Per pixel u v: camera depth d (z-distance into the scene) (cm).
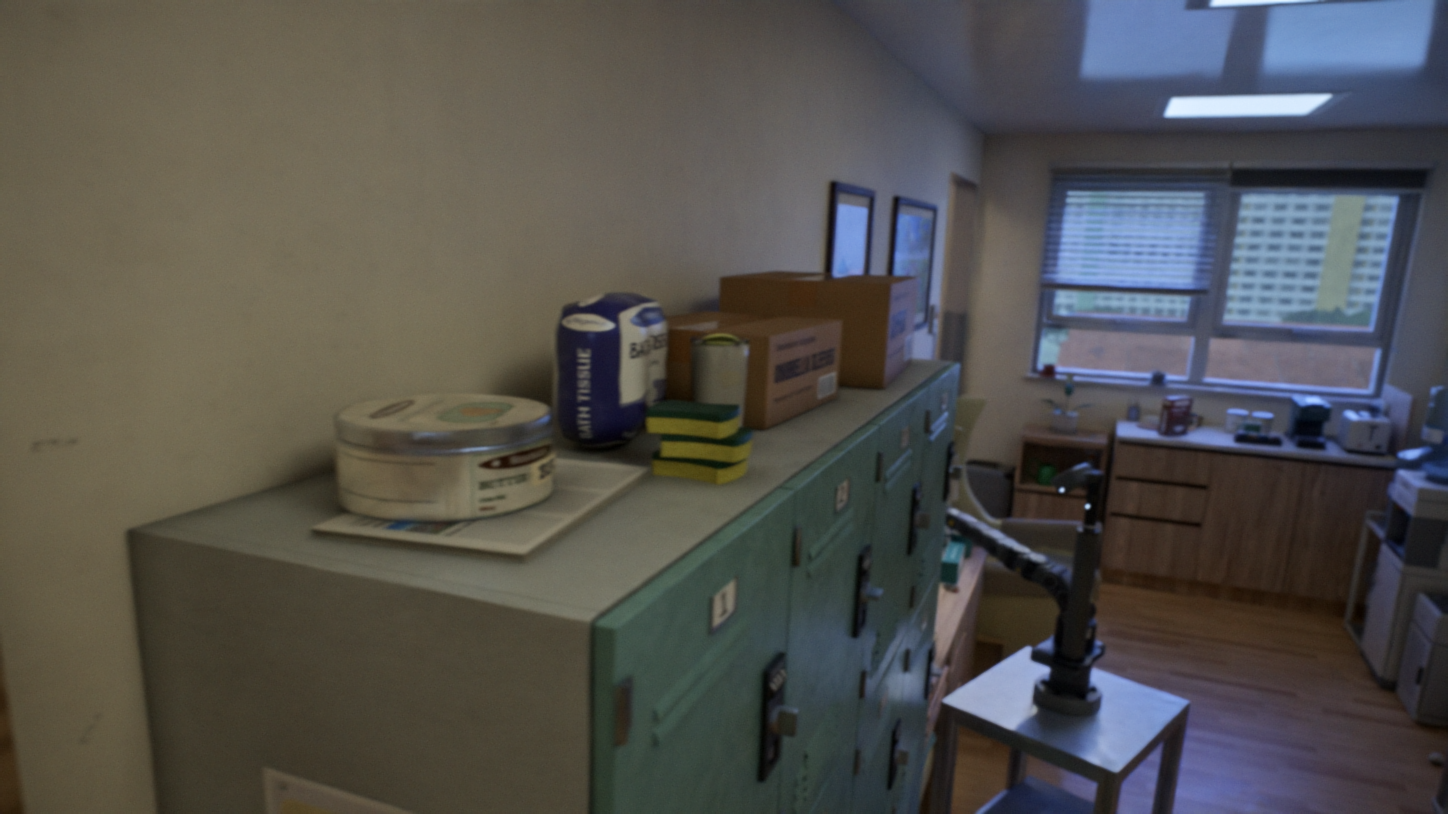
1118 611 451.7
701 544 78.0
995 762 317.3
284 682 72.9
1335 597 448.7
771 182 209.6
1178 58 293.8
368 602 67.9
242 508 82.7
